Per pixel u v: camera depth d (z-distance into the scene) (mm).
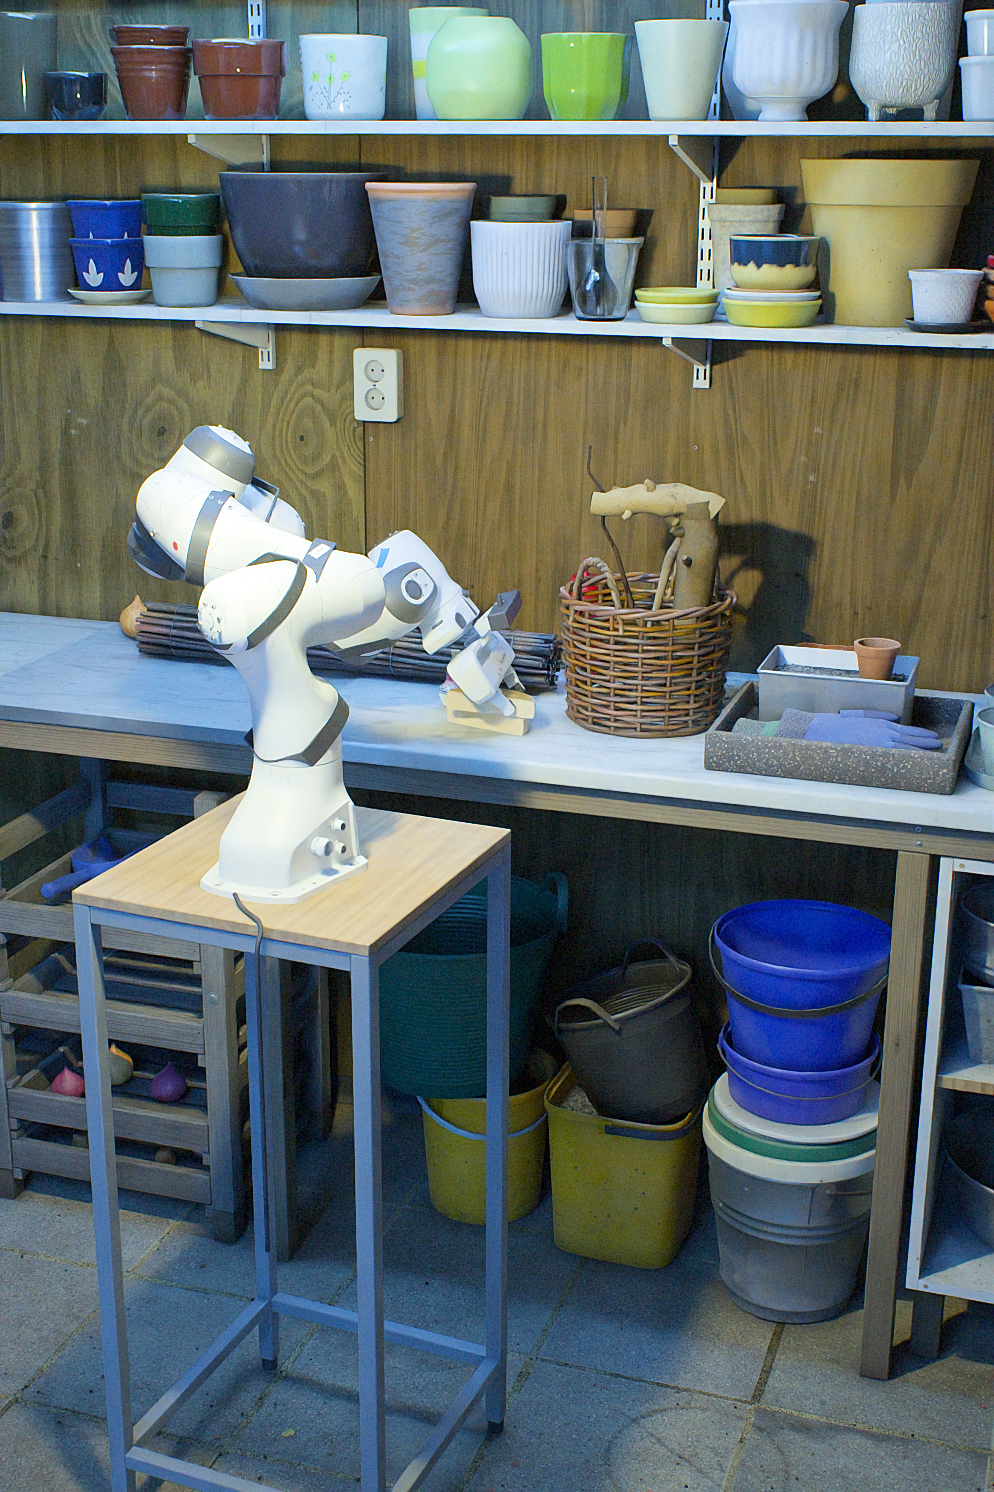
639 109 3063
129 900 2288
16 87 3076
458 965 3101
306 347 3363
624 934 3492
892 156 2960
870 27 2645
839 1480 2708
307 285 3003
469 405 3297
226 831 2330
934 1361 2977
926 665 3172
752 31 2670
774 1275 3032
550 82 2805
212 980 3139
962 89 2659
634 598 3089
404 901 2290
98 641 3485
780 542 3191
